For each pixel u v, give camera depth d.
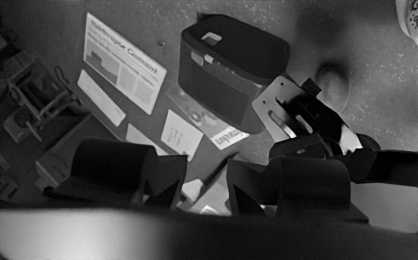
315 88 0.309
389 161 0.166
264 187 0.092
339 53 0.490
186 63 0.527
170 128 0.908
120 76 0.862
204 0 0.562
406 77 0.442
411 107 0.469
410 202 0.129
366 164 0.161
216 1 0.551
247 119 0.507
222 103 0.515
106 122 1.122
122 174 0.074
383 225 0.143
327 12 0.453
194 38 0.499
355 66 0.488
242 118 0.510
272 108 0.290
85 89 1.045
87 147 0.077
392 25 0.402
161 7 0.627
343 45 0.476
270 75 0.461
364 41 0.449
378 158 0.170
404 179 0.141
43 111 2.800
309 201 0.075
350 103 0.541
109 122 1.107
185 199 2.897
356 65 0.486
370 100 0.512
